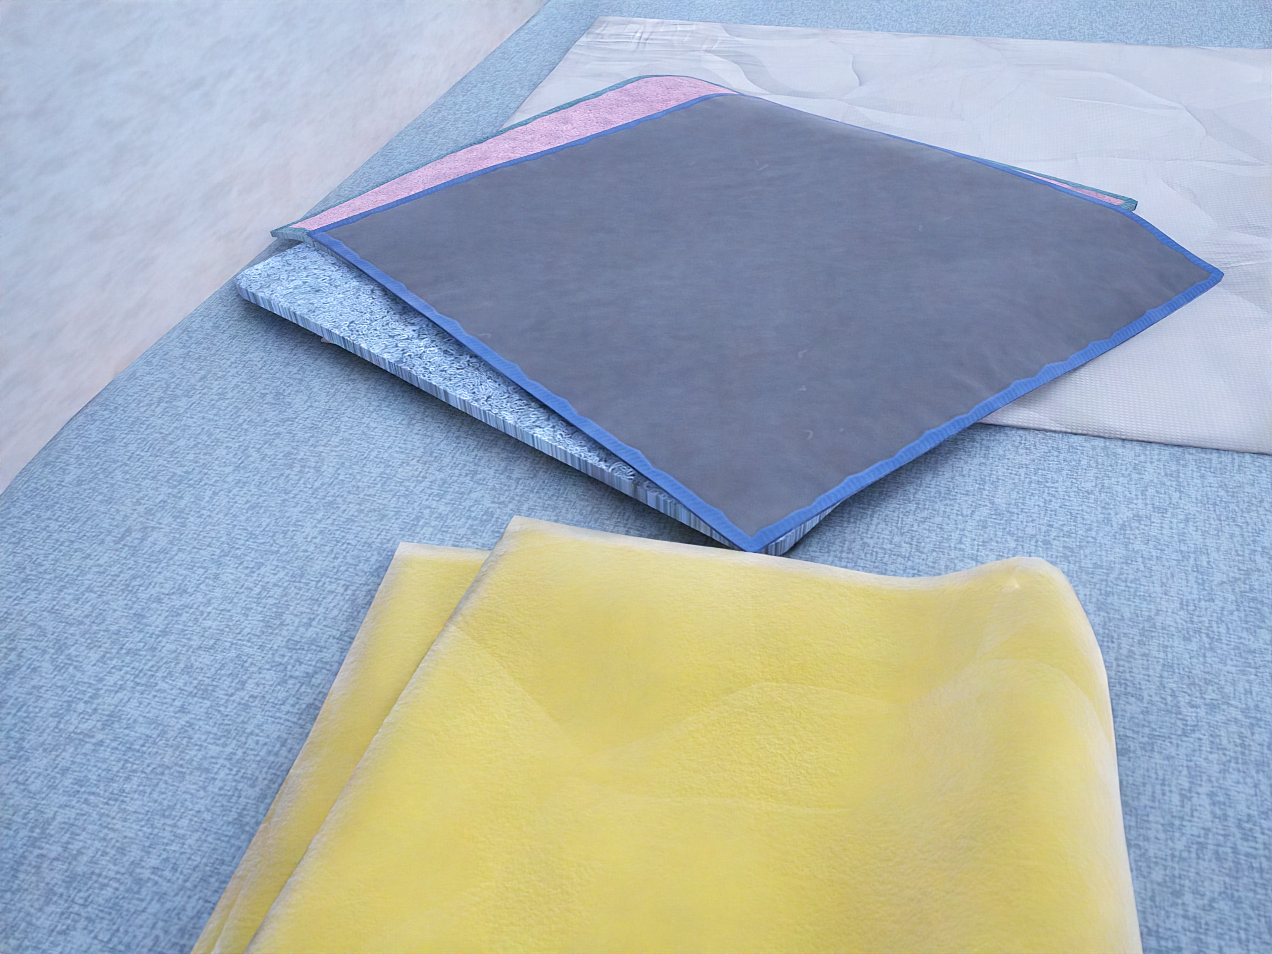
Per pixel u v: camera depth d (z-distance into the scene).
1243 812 0.214
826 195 0.386
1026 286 0.339
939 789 0.202
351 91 0.554
